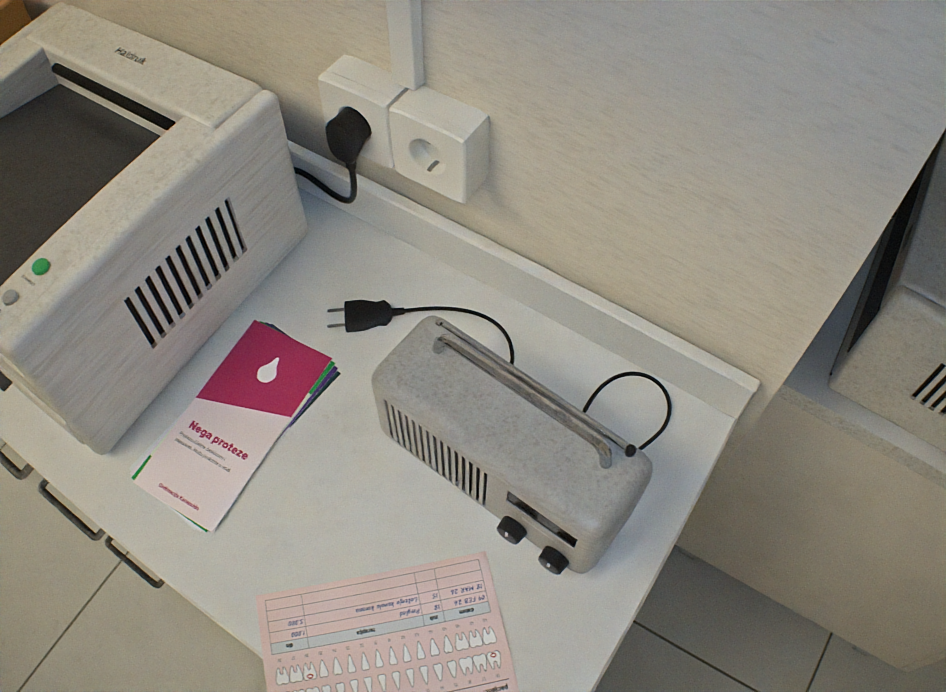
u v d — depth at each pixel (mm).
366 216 874
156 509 703
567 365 792
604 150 635
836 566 1212
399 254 862
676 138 582
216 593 664
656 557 689
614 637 651
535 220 757
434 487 722
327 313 821
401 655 641
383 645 645
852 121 481
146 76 711
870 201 518
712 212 617
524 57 607
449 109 680
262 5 735
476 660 640
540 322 818
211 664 1455
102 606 1504
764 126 527
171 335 729
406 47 648
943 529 975
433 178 725
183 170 644
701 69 522
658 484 726
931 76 423
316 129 850
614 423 759
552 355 798
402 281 843
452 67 660
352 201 820
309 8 702
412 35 635
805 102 492
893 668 1453
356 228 881
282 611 657
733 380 718
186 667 1449
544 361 794
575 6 541
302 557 684
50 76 776
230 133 670
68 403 637
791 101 498
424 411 632
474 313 818
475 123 673
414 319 818
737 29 481
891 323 793
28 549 1559
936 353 783
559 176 690
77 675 1426
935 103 434
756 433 1072
